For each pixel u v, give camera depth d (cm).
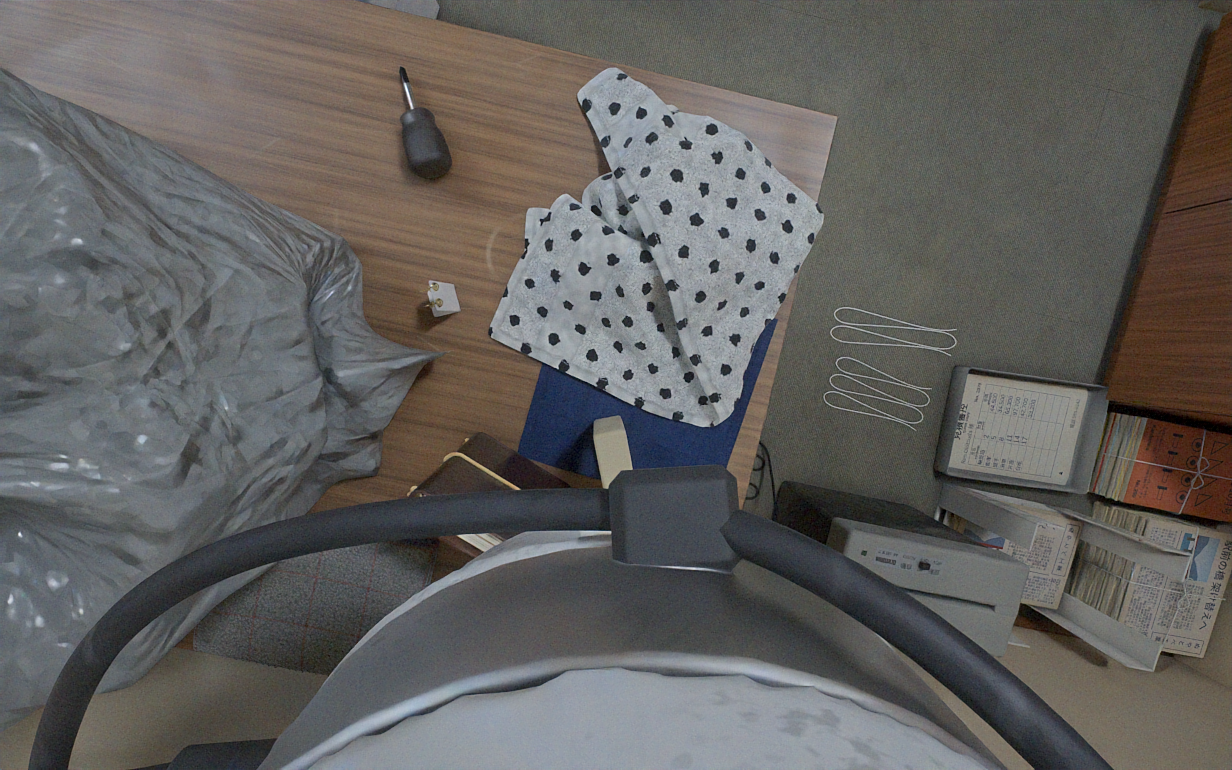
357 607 53.0
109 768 47.0
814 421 126.7
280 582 52.5
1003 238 123.5
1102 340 126.5
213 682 58.9
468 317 51.3
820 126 50.4
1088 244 124.1
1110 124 121.5
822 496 117.3
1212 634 122.2
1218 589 119.3
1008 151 121.5
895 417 126.9
